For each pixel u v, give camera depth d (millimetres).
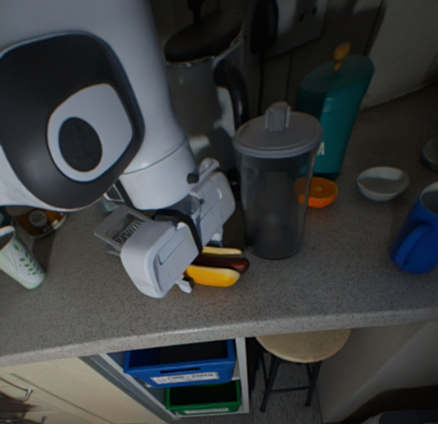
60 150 156
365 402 864
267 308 378
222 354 789
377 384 691
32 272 474
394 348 516
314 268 391
